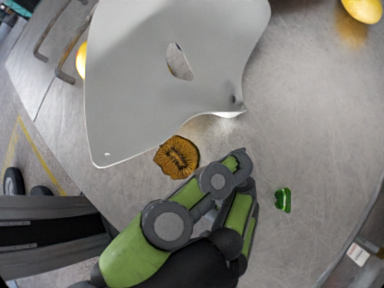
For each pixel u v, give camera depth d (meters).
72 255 0.550
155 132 0.149
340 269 0.470
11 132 1.712
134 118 0.150
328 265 0.136
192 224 0.088
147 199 0.202
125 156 0.129
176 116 0.157
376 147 0.141
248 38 0.178
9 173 1.410
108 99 0.146
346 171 0.149
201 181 0.097
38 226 0.486
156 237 0.082
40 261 0.417
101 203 0.219
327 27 0.174
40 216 0.514
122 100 0.152
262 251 0.160
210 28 0.174
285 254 0.153
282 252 0.154
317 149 0.162
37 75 0.327
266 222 0.165
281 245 0.156
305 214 0.155
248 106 0.188
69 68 0.286
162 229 0.083
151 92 0.162
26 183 1.443
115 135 0.136
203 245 0.083
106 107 0.143
